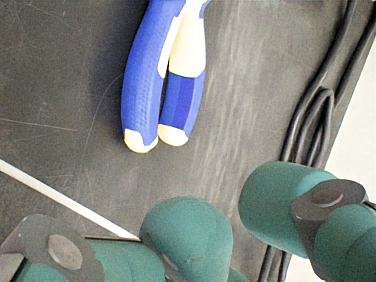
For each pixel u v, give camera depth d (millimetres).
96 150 333
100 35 316
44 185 309
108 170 345
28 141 292
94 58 316
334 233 132
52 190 314
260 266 542
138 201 375
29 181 300
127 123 335
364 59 639
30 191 301
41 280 100
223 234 139
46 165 305
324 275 144
